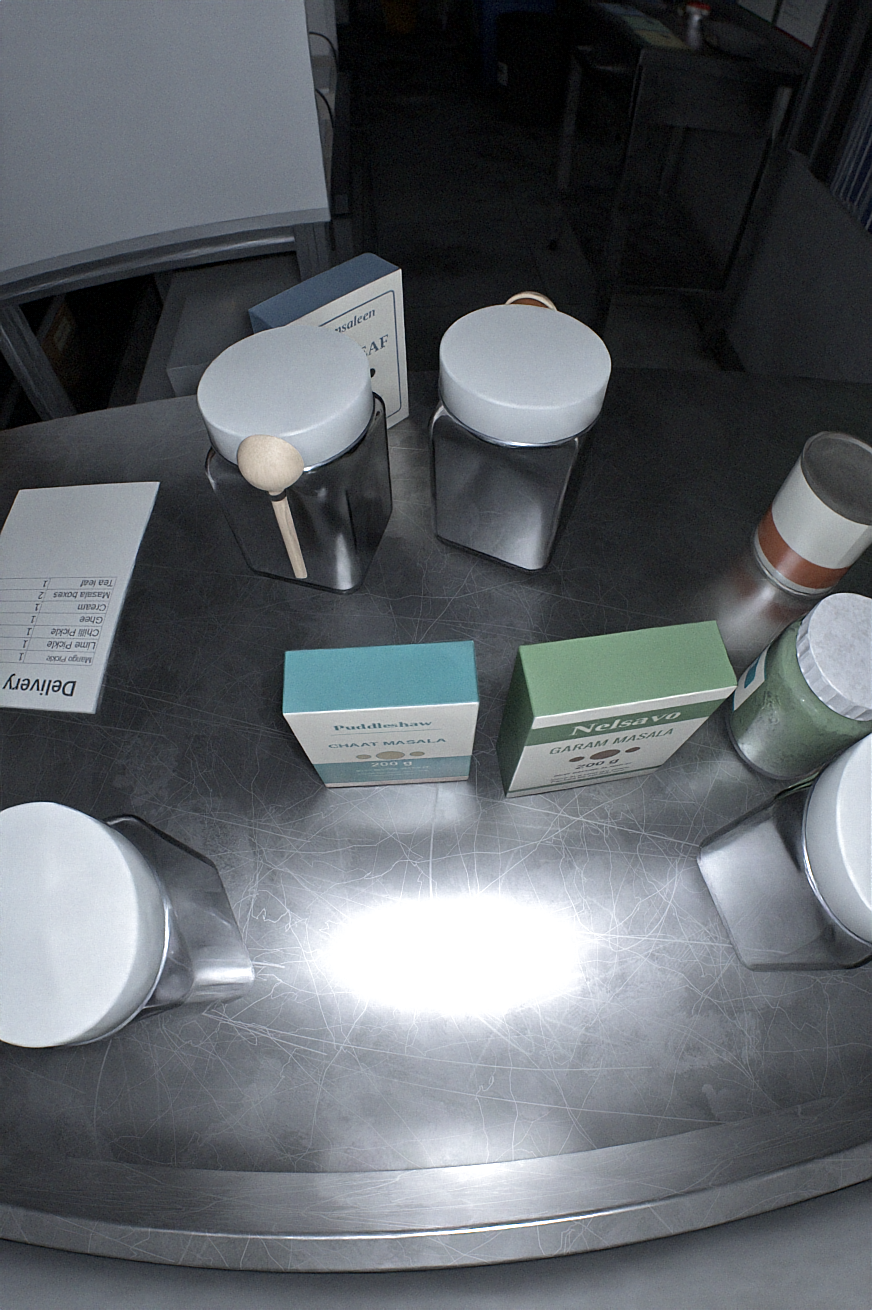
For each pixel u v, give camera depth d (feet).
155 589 1.572
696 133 5.276
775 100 3.621
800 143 3.520
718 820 1.324
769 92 3.569
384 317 1.450
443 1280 0.735
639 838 1.313
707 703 1.001
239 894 1.269
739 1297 0.565
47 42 1.667
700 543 1.621
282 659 1.488
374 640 1.507
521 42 7.347
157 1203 0.826
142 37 1.752
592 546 1.614
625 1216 0.748
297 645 1.503
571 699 0.944
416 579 1.574
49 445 1.808
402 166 7.909
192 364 4.214
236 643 1.506
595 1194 0.820
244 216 2.583
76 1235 0.718
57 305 4.019
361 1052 1.141
